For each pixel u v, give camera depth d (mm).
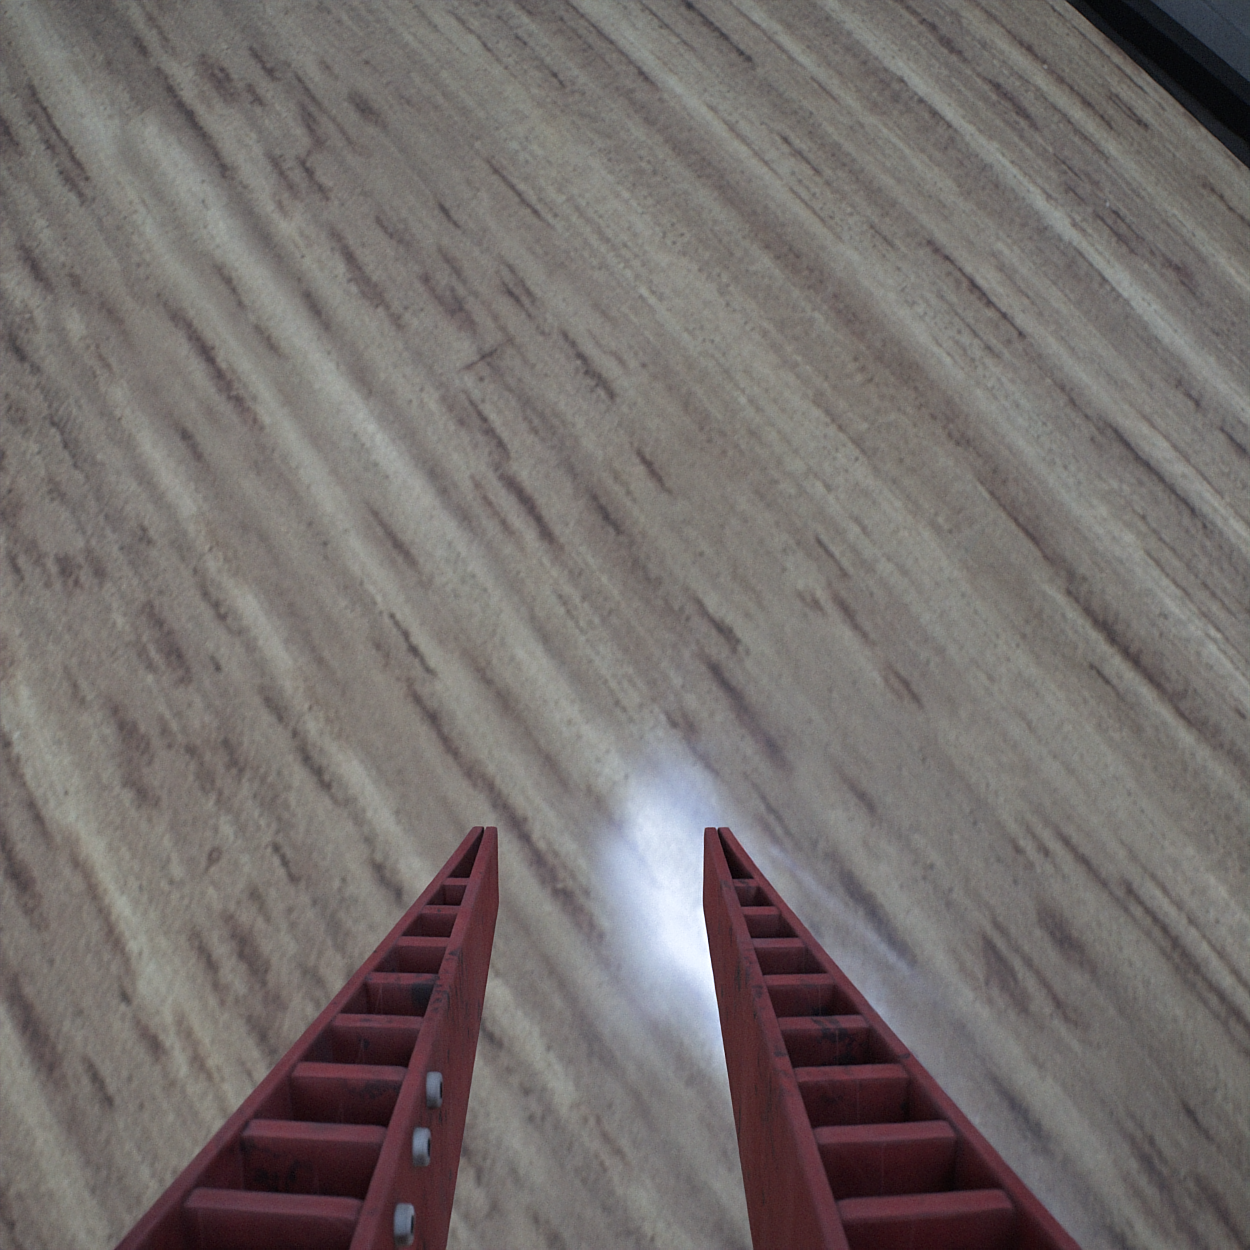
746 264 516
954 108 573
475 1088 368
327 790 404
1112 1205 366
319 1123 89
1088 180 562
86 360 469
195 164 517
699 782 417
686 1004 385
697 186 533
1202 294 538
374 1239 75
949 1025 388
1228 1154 375
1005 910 406
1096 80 596
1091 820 422
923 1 607
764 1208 102
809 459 476
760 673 436
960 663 444
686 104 555
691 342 496
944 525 469
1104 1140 375
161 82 538
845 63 579
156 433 457
